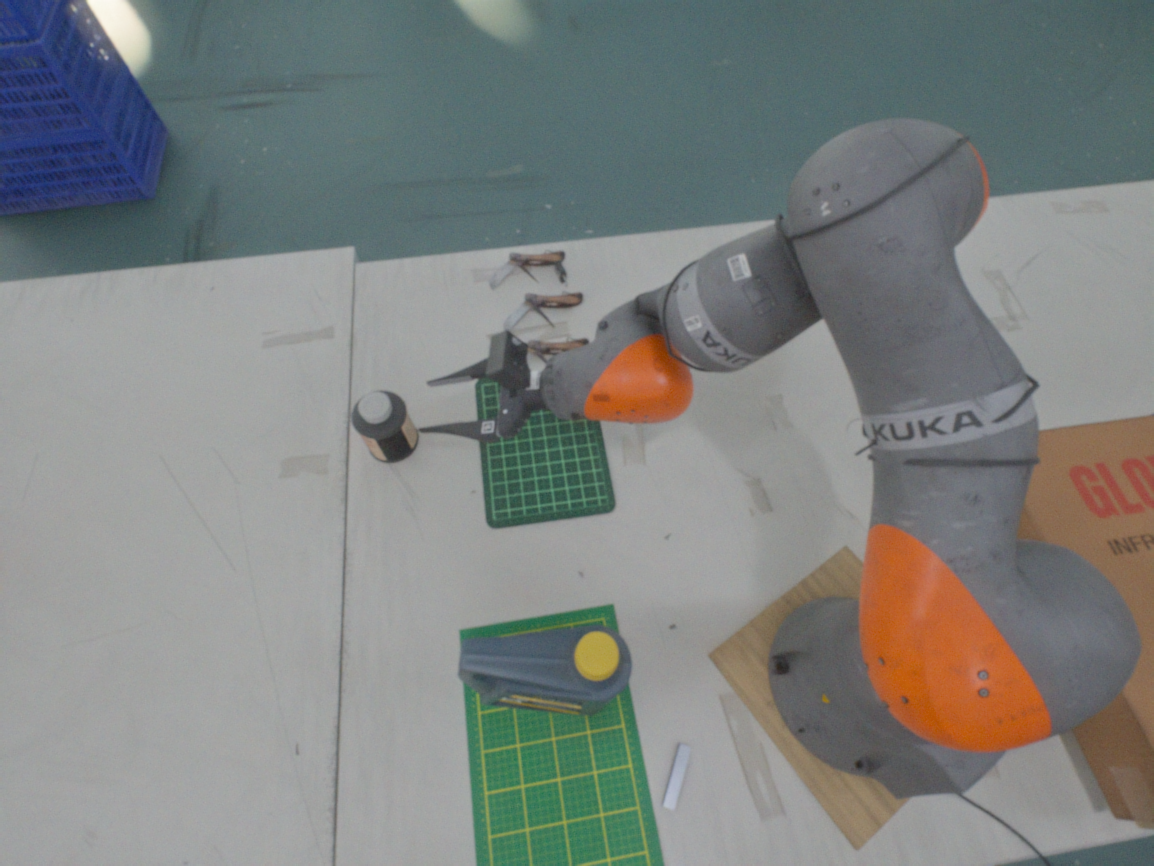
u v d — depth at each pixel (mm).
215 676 908
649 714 887
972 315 500
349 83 2795
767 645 926
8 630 938
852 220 484
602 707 802
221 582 976
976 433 511
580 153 2571
